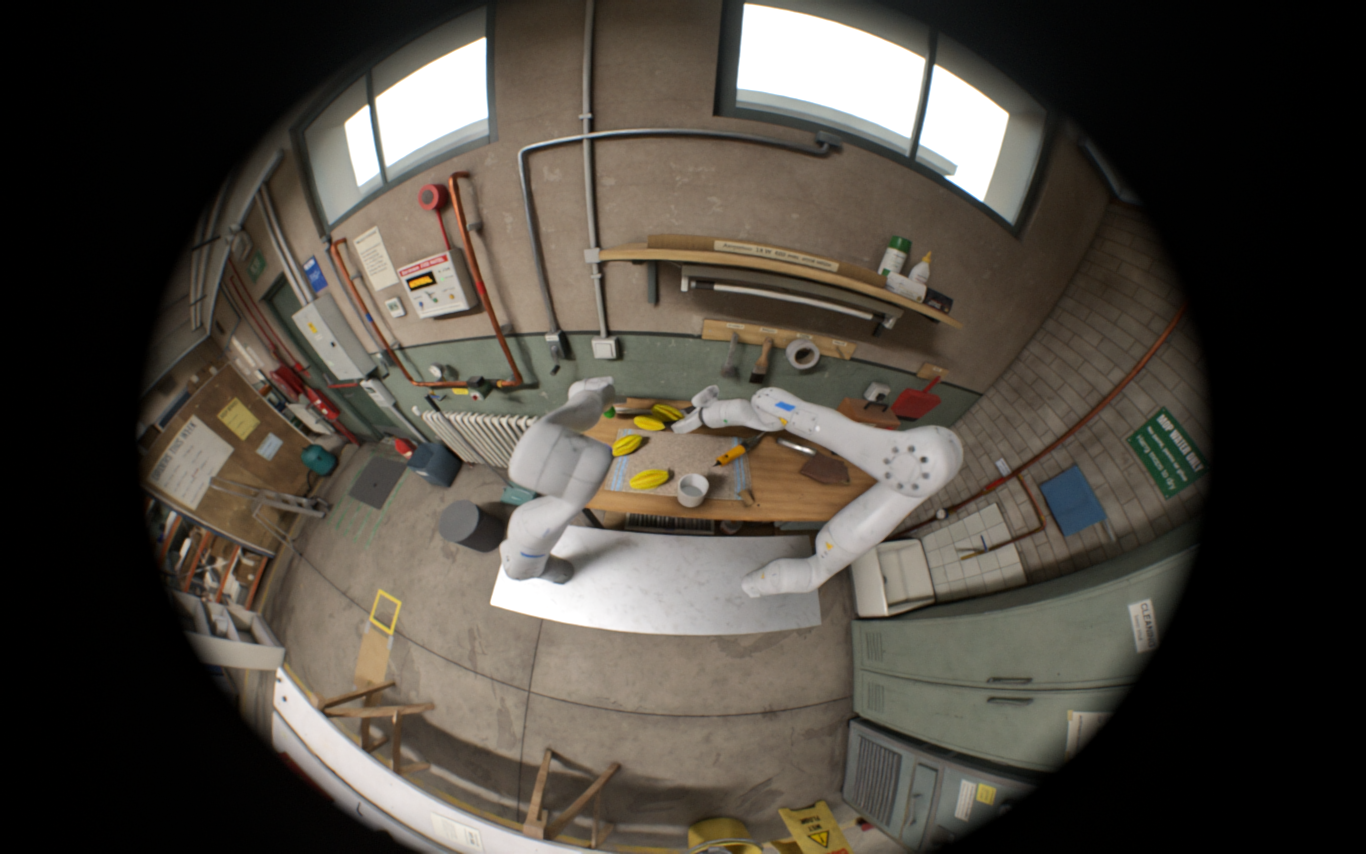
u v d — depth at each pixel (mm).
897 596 1130
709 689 915
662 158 388
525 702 750
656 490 839
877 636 871
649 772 514
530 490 1669
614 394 560
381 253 475
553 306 795
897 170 285
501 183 401
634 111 264
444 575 1198
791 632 1138
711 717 788
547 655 987
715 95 234
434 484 1653
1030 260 280
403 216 390
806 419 390
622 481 856
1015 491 632
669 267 675
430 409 1339
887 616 993
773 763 528
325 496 1326
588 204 487
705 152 368
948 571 904
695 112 266
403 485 1613
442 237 507
